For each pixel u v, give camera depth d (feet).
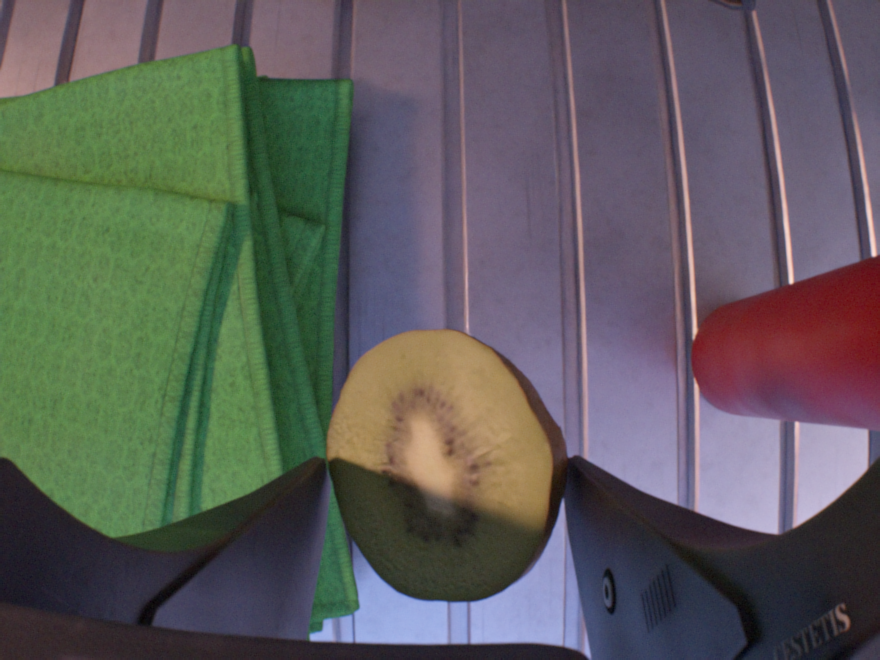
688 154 1.045
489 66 1.061
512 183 1.044
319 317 0.956
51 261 0.825
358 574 0.996
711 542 0.264
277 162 0.976
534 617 0.987
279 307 0.904
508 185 1.043
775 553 0.192
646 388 1.014
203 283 0.830
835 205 1.035
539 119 1.052
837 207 1.035
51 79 1.074
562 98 1.095
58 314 0.827
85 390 0.821
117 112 0.866
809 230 1.032
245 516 0.328
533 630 0.985
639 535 0.321
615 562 0.363
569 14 1.068
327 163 0.974
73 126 0.865
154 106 0.867
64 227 0.827
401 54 1.065
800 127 1.047
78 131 0.864
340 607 0.877
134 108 0.866
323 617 0.889
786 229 1.035
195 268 0.831
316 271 0.962
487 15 1.069
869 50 1.060
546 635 0.984
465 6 1.071
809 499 0.995
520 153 1.048
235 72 0.867
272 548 0.354
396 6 1.073
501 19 1.068
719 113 1.050
